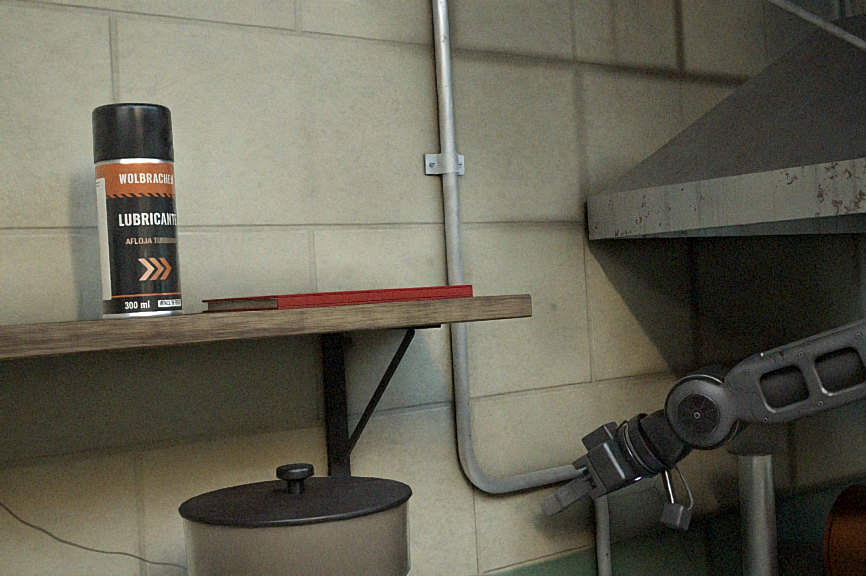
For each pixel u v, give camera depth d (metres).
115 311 0.914
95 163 0.937
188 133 1.083
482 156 1.310
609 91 1.446
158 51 1.067
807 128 1.217
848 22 1.355
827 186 1.132
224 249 1.102
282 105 1.148
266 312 0.896
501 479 1.292
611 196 1.363
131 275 0.911
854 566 1.388
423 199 1.255
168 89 1.072
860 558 1.380
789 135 1.228
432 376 1.254
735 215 1.222
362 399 1.195
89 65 1.025
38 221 0.992
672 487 1.221
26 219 0.985
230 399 1.100
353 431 1.187
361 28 1.212
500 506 1.308
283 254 1.142
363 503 0.882
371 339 1.205
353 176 1.198
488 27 1.323
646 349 1.471
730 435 1.168
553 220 1.376
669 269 1.504
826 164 1.132
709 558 1.533
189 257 1.079
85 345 0.805
